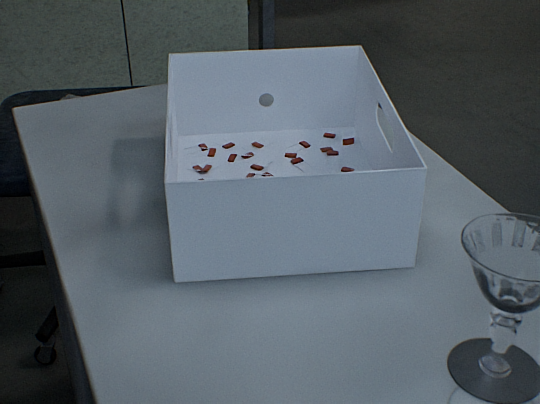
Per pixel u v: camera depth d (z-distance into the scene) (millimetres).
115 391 641
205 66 970
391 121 831
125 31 2129
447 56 3177
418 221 747
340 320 712
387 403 627
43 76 2102
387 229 748
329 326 706
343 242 752
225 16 2215
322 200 722
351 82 1003
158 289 753
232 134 1024
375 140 914
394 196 727
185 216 717
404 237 756
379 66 3098
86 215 865
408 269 777
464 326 705
